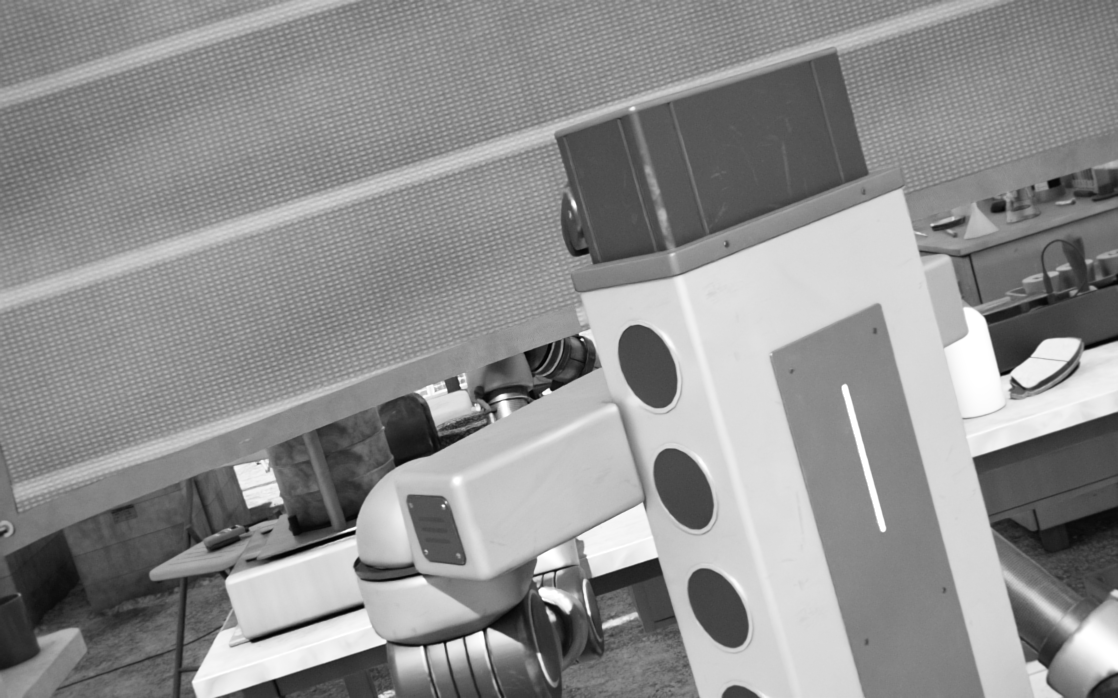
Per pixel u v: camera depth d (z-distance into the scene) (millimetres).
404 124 1487
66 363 1483
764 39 1507
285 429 1502
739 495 968
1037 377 1738
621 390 1033
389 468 1785
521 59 1500
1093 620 1172
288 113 1471
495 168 1509
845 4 1510
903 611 1051
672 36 1499
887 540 1045
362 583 1093
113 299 1482
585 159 1004
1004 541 1256
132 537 5843
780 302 997
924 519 1070
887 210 1068
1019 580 1223
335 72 1473
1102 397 1653
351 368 1507
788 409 993
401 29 1481
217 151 1469
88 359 1485
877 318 1052
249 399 1497
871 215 1057
